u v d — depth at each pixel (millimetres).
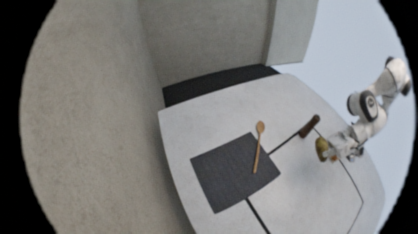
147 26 1352
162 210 343
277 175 430
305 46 3129
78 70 134
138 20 979
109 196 145
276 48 2712
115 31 356
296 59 3461
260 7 1815
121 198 181
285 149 512
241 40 2365
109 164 202
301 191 366
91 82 196
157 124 951
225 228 304
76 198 56
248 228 297
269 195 379
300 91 834
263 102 735
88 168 123
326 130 567
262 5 1781
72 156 89
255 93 796
